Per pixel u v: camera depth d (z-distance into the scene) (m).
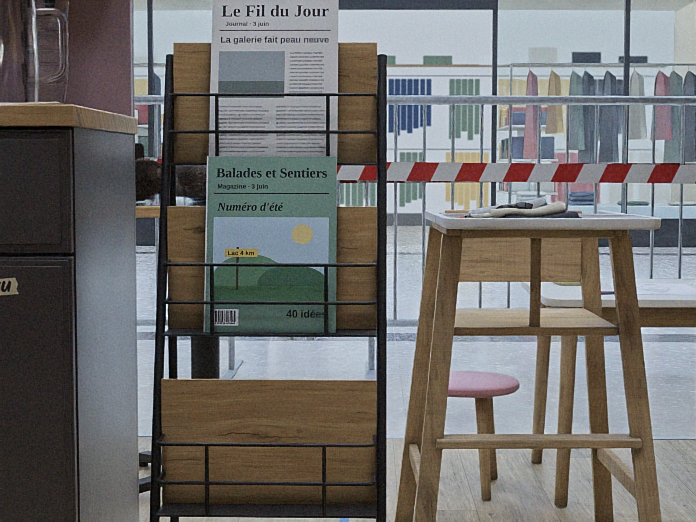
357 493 1.954
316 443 1.887
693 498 3.110
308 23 2.051
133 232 2.187
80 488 1.790
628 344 2.414
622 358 2.424
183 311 2.014
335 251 1.976
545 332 2.432
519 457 3.552
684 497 3.120
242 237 1.982
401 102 4.944
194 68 2.058
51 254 1.759
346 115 2.059
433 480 2.397
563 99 4.927
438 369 2.406
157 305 1.990
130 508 2.165
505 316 2.604
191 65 2.058
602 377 2.791
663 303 2.943
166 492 1.960
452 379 3.190
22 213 1.734
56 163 1.728
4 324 1.747
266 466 1.954
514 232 2.413
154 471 1.940
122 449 2.095
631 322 2.416
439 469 2.398
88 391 1.840
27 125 1.717
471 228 2.221
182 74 2.059
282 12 2.055
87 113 1.793
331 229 1.981
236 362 5.218
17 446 1.760
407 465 2.825
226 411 1.949
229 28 2.052
